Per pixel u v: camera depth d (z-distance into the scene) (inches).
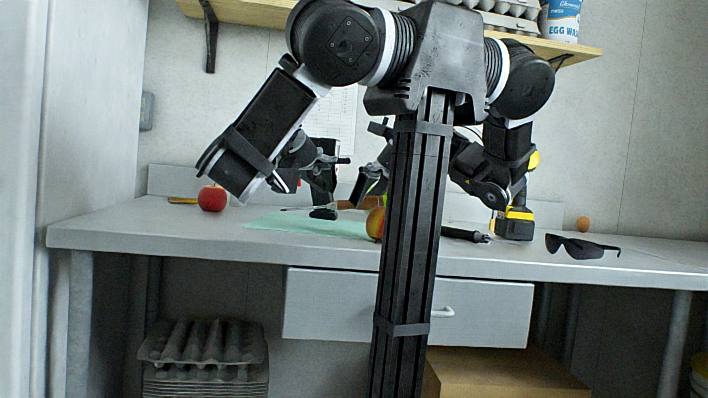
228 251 34.07
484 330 37.14
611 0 63.34
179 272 58.46
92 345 44.99
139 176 56.83
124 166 50.05
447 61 25.81
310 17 23.20
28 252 31.66
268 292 60.23
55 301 36.36
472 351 57.25
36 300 33.50
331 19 22.79
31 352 33.71
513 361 55.21
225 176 25.90
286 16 51.57
